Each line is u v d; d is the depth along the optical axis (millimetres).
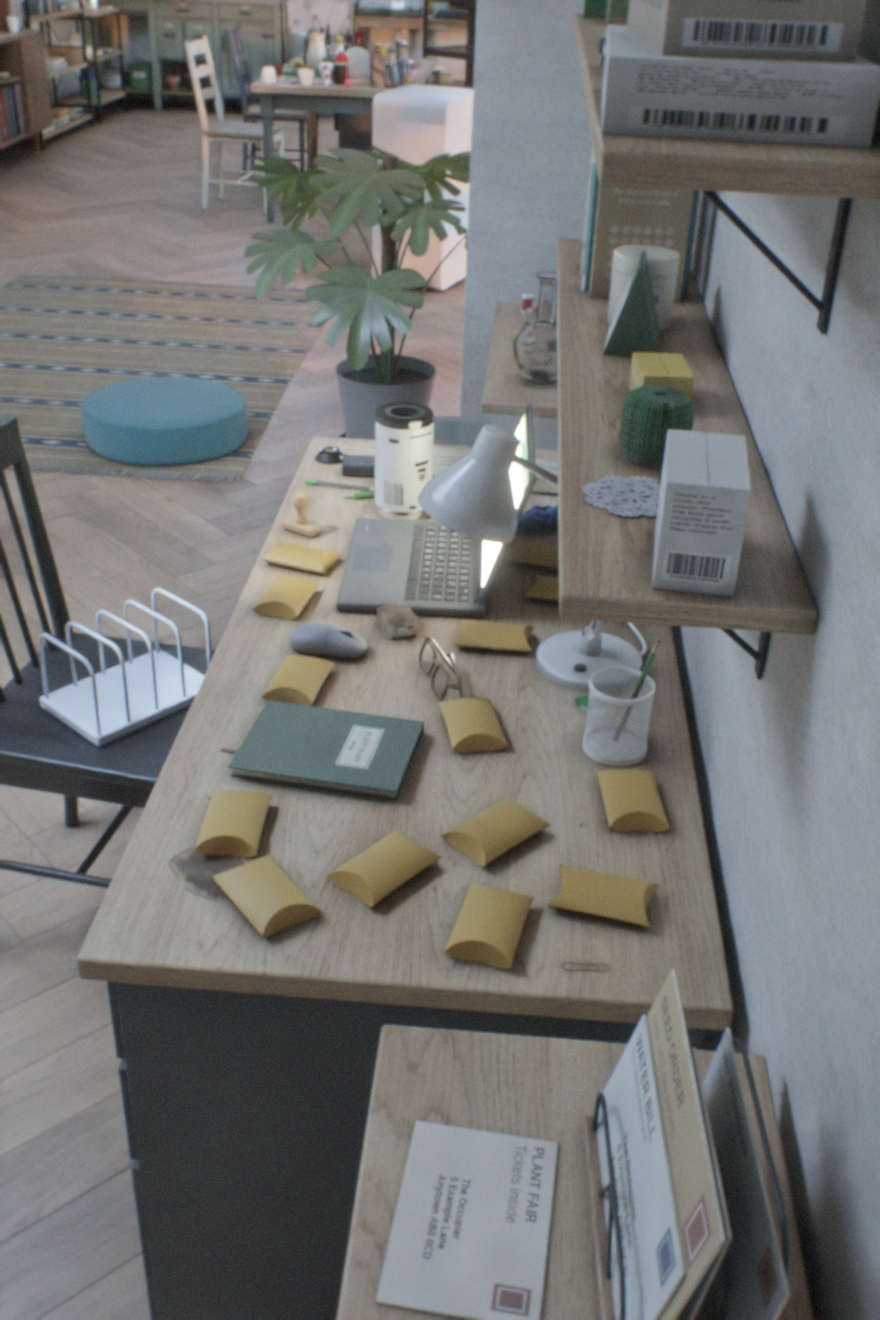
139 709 2204
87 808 2739
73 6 10245
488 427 1641
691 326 1857
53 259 6738
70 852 2613
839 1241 933
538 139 3144
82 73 10714
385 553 2110
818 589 1128
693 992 1301
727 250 1780
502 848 1464
